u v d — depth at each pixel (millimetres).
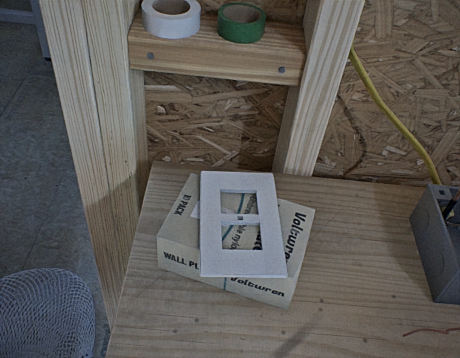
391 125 584
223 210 413
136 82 505
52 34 429
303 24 482
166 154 638
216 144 620
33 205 1549
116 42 432
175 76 547
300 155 524
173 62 454
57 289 1341
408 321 408
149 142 623
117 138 518
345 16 404
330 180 526
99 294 1343
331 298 417
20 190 1590
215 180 432
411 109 565
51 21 420
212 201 413
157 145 626
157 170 510
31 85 2011
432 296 427
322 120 487
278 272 367
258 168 649
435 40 499
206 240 382
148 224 457
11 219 1500
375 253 458
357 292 425
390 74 532
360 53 514
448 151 611
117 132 511
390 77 535
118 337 373
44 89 2001
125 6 420
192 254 389
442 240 418
